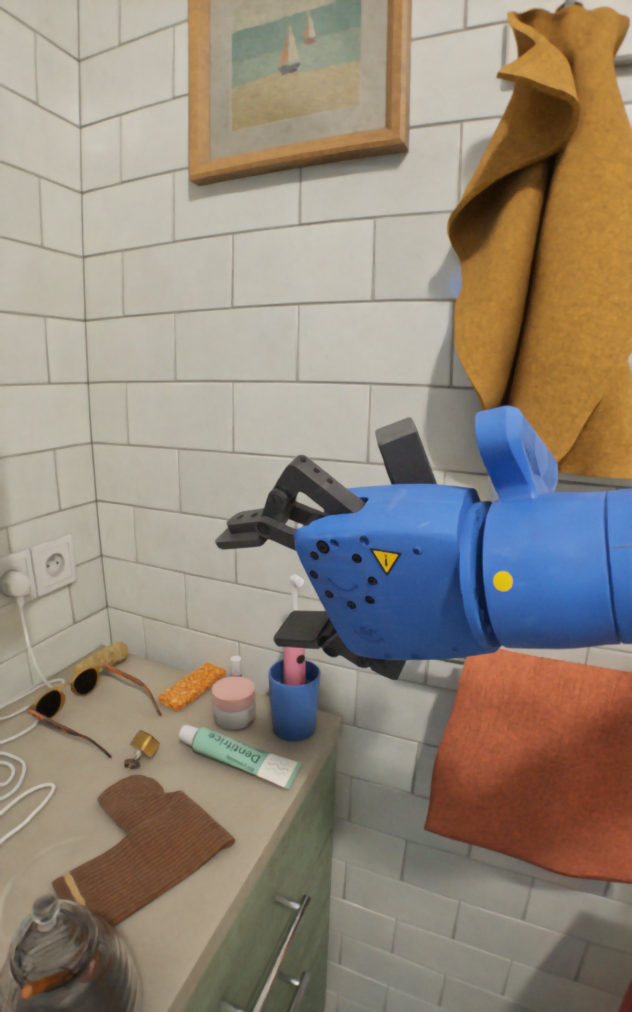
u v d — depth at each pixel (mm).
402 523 240
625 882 554
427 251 568
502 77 360
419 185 554
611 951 664
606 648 585
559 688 531
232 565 774
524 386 472
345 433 658
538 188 433
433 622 253
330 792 733
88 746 638
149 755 608
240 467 730
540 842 567
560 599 197
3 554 695
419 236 567
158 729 681
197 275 691
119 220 722
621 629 191
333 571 271
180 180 669
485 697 559
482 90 504
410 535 236
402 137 525
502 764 577
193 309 705
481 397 495
